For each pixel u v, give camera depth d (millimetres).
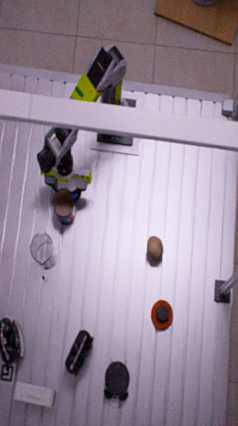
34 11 3021
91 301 1930
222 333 1901
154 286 1937
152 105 2072
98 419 1851
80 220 1988
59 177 1852
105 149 2031
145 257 1959
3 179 2023
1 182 2021
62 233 1992
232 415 2585
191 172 2018
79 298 1932
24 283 1946
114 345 1898
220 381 1869
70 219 1945
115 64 1639
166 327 1888
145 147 2040
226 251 1957
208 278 1939
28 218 1993
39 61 2961
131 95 2073
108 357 1902
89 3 3026
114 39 2980
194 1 2989
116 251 1964
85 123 897
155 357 1889
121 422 1848
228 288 1821
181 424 1845
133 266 1952
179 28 2987
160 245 1877
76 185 1870
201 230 1974
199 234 1971
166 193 2016
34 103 905
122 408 1857
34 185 2017
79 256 1962
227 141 887
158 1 2998
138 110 900
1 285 1946
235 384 2613
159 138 894
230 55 2951
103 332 1908
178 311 1918
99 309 1924
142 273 1946
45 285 1943
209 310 1917
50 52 2971
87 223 1986
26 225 1988
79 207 2010
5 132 2060
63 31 2994
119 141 2021
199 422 1844
